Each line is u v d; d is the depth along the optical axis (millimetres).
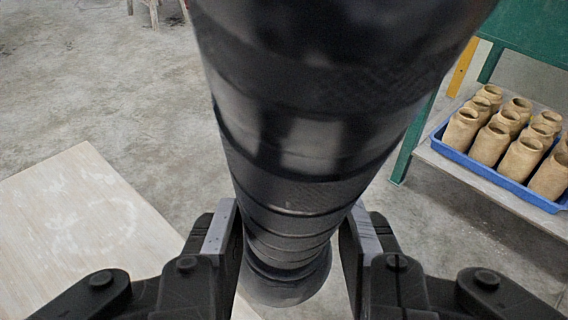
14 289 338
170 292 87
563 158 1177
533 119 1324
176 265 94
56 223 387
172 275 93
